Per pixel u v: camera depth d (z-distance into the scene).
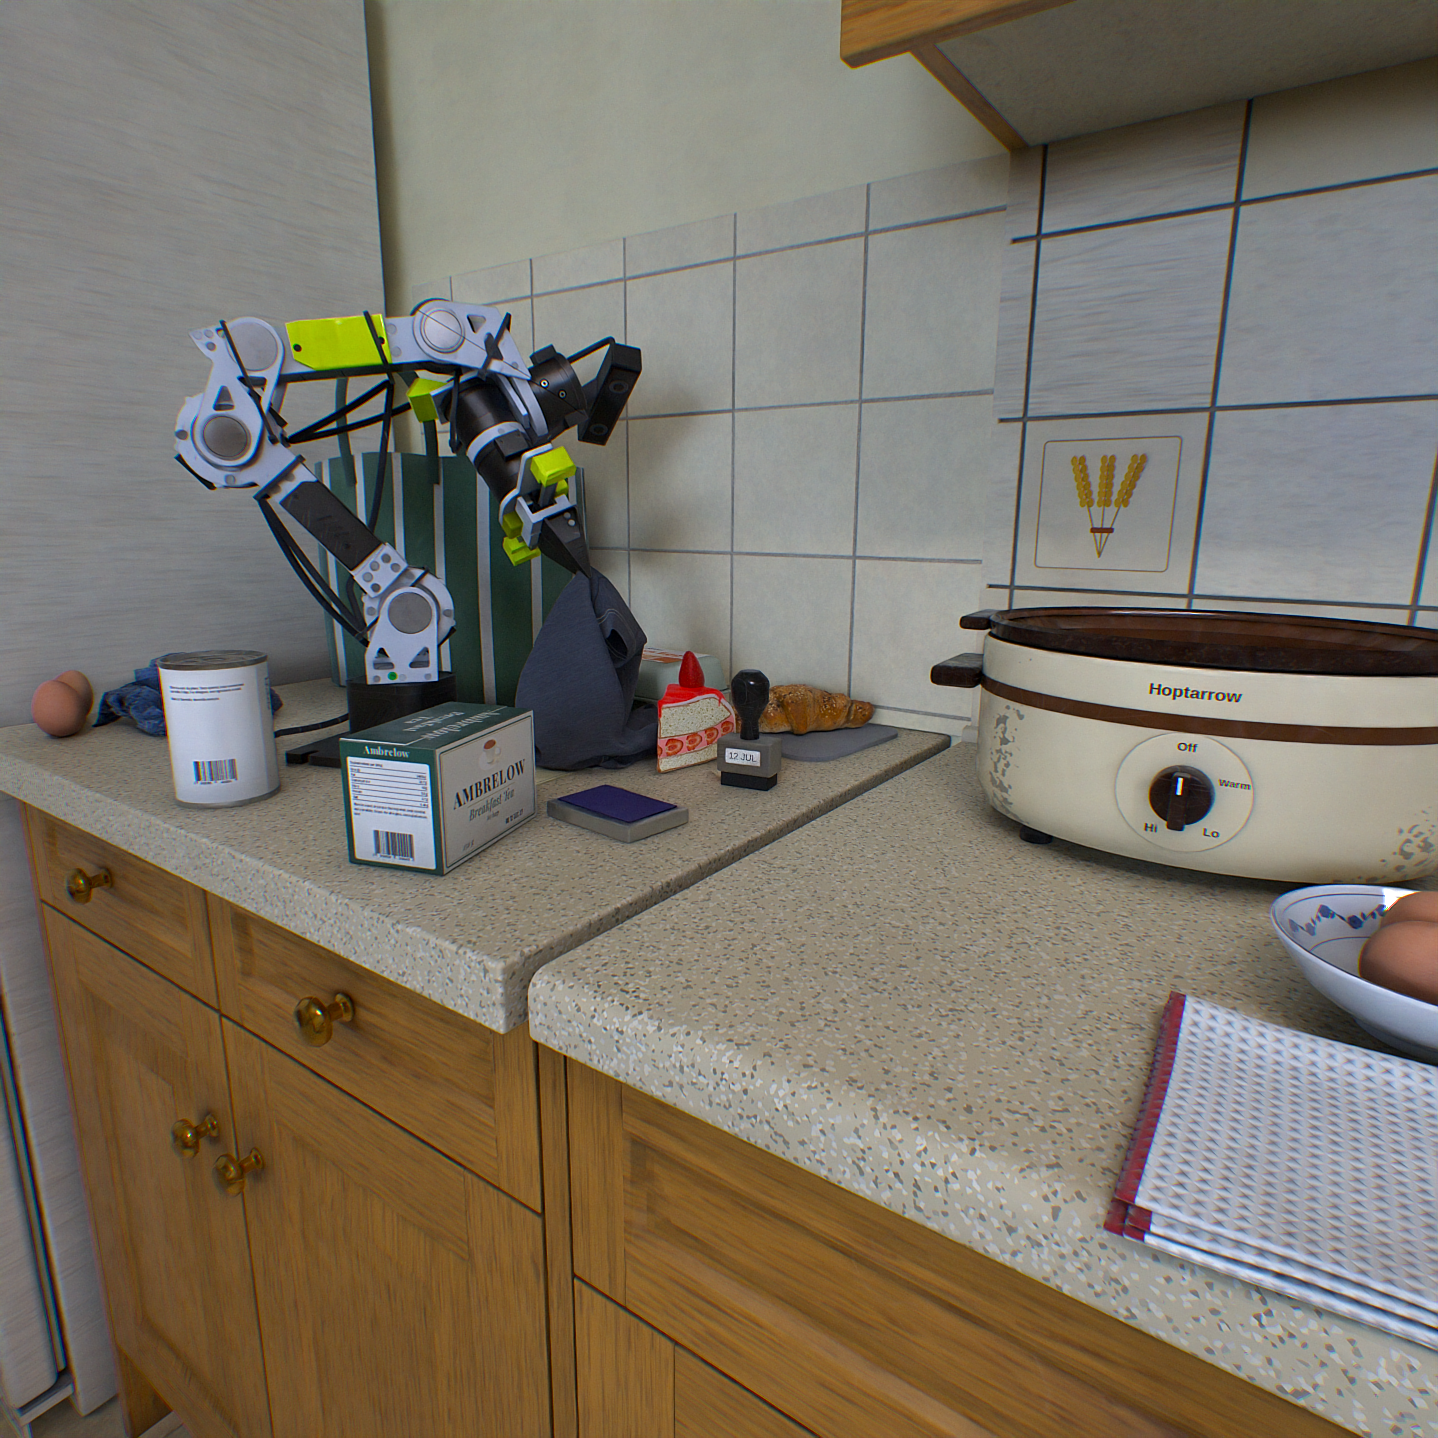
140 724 0.911
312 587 0.797
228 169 1.066
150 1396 1.135
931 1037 0.389
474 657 1.008
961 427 0.858
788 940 0.477
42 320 0.941
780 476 0.980
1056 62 0.636
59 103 0.928
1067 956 0.461
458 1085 0.575
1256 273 0.704
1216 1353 0.276
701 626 1.078
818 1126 0.351
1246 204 0.704
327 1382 0.763
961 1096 0.350
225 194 1.067
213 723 0.670
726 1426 0.444
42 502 0.961
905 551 0.912
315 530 0.778
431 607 0.816
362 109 1.189
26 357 0.934
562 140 1.083
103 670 1.029
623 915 0.524
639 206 1.036
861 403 0.912
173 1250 0.917
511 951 0.463
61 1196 1.066
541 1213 0.539
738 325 0.978
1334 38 0.602
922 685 0.927
